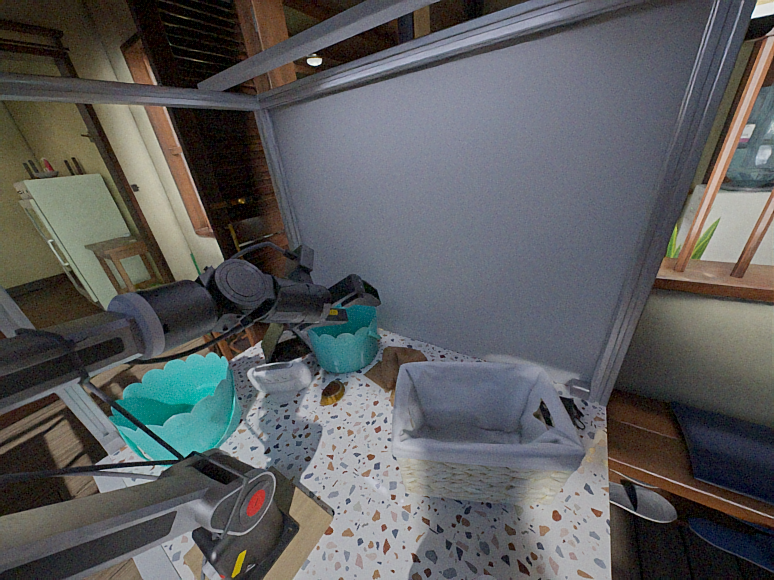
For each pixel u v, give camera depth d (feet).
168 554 1.262
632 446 2.718
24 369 0.531
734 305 2.515
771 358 2.533
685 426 2.731
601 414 1.680
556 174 1.431
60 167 11.422
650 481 2.656
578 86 1.245
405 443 1.153
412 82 1.621
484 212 1.714
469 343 2.212
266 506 1.081
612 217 1.379
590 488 1.335
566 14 1.105
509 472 1.171
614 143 1.260
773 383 2.601
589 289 1.574
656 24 1.050
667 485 2.456
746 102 2.064
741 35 0.904
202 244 7.582
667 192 1.165
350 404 1.943
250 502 0.996
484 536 1.213
